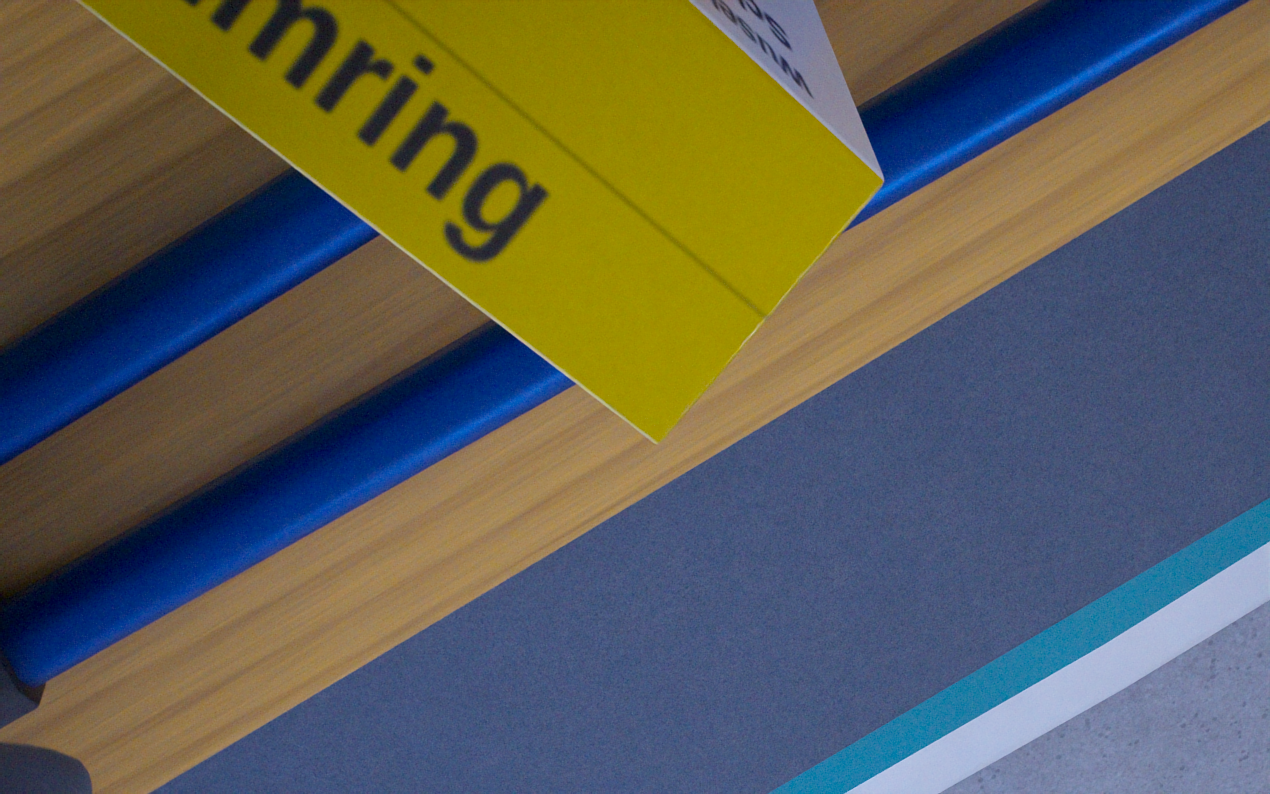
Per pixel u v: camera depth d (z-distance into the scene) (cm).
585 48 36.8
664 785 164.6
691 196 38.6
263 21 35.3
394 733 156.5
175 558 52.6
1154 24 51.3
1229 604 170.6
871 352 56.6
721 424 56.6
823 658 162.3
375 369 53.5
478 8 36.0
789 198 39.1
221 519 52.5
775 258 39.6
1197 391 158.5
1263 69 55.3
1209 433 160.6
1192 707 178.5
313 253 49.3
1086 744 177.7
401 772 158.3
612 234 38.6
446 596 57.2
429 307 53.0
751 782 166.5
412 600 57.0
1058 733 176.4
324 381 53.3
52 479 52.9
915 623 162.7
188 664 56.3
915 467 155.9
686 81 37.5
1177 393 158.1
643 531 153.1
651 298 39.4
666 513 152.8
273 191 49.2
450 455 55.2
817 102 38.9
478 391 52.2
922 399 153.2
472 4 36.0
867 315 56.0
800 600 159.2
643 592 155.6
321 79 36.0
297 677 57.3
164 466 53.4
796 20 40.7
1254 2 54.3
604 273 38.9
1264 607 175.0
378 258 52.1
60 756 17.4
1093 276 151.6
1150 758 180.1
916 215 54.9
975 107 51.4
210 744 57.7
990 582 162.5
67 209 49.7
